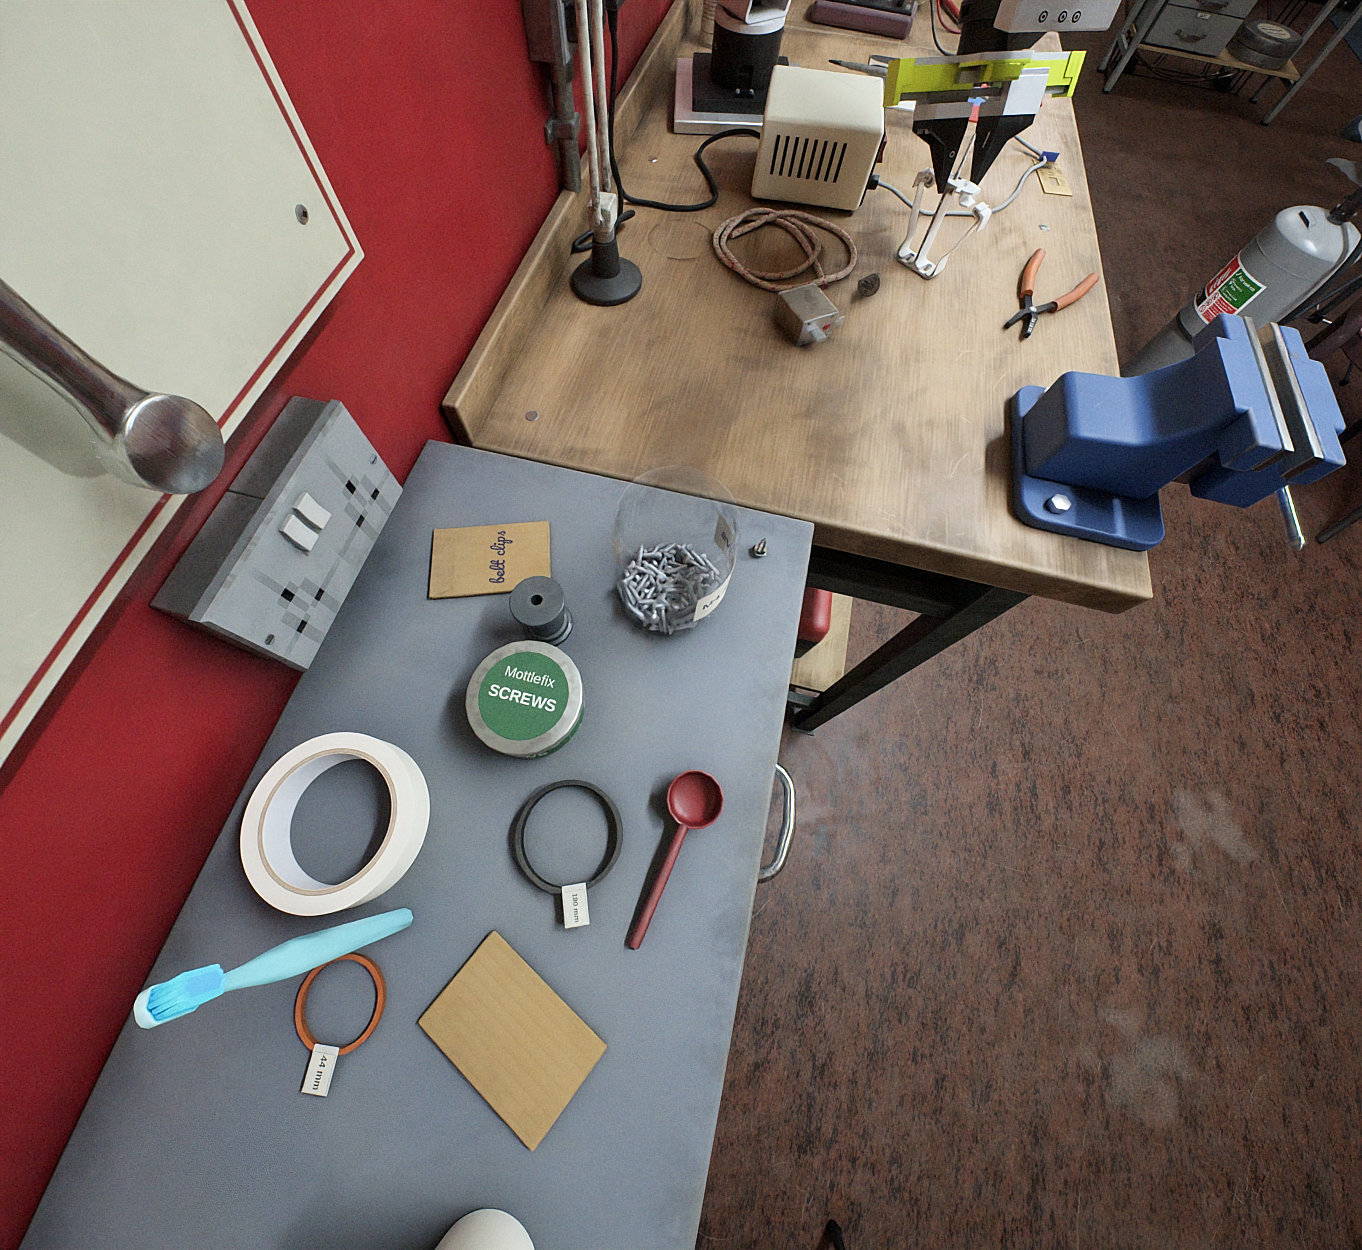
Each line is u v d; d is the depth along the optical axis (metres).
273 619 0.287
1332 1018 1.043
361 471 0.329
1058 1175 0.946
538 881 0.306
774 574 0.398
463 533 0.404
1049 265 0.613
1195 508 1.545
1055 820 1.195
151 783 0.273
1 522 0.167
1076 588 0.455
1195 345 0.420
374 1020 0.282
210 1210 0.252
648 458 0.489
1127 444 0.414
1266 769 1.245
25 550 0.175
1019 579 0.465
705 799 0.331
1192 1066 1.012
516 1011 0.285
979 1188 0.939
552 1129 0.269
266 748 0.342
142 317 0.193
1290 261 1.138
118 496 0.200
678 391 0.522
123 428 0.158
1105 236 2.066
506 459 0.437
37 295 0.161
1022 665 1.342
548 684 0.329
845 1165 0.951
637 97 0.687
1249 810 1.207
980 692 1.312
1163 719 1.291
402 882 0.313
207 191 0.203
